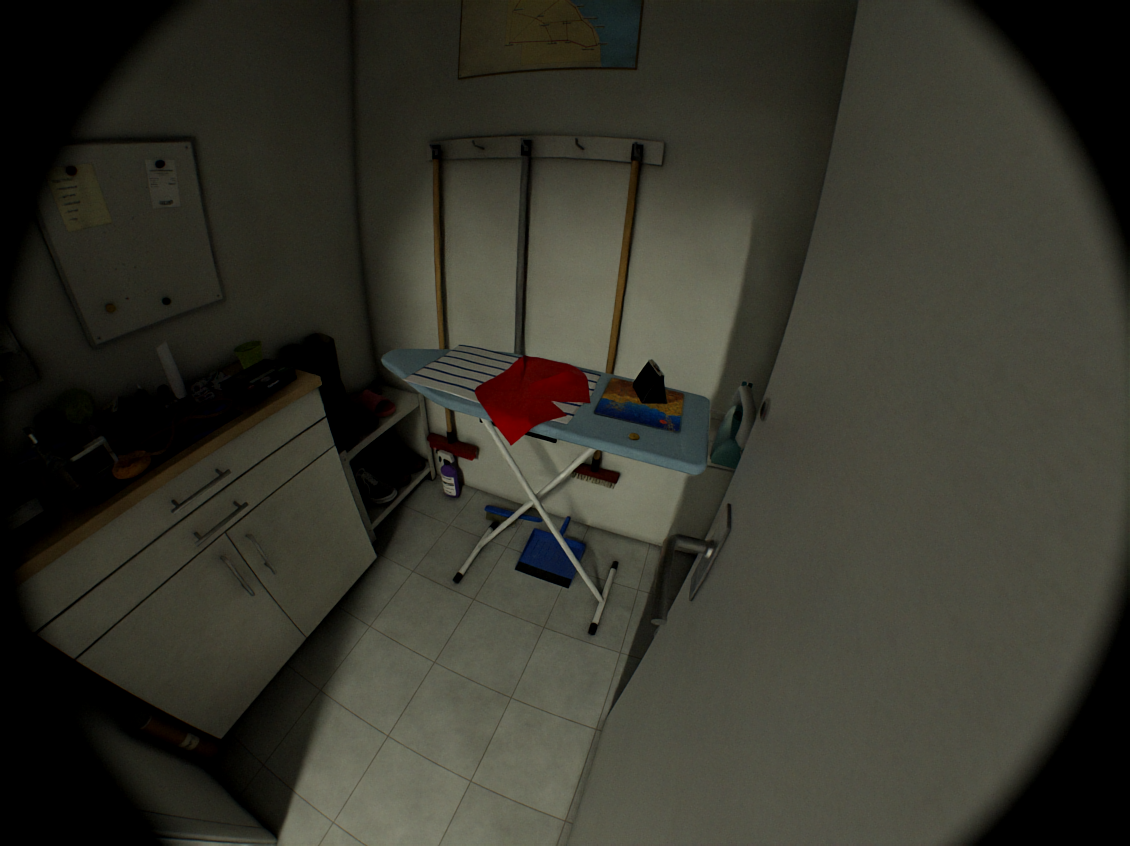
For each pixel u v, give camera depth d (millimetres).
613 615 1381
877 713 89
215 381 882
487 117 1012
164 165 602
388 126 1109
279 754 770
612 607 1411
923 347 120
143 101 509
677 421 940
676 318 1174
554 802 806
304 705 917
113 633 471
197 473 659
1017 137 67
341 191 1217
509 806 785
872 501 139
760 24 656
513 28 832
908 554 105
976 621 67
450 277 1363
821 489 195
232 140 759
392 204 1275
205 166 720
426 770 838
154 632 560
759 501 310
